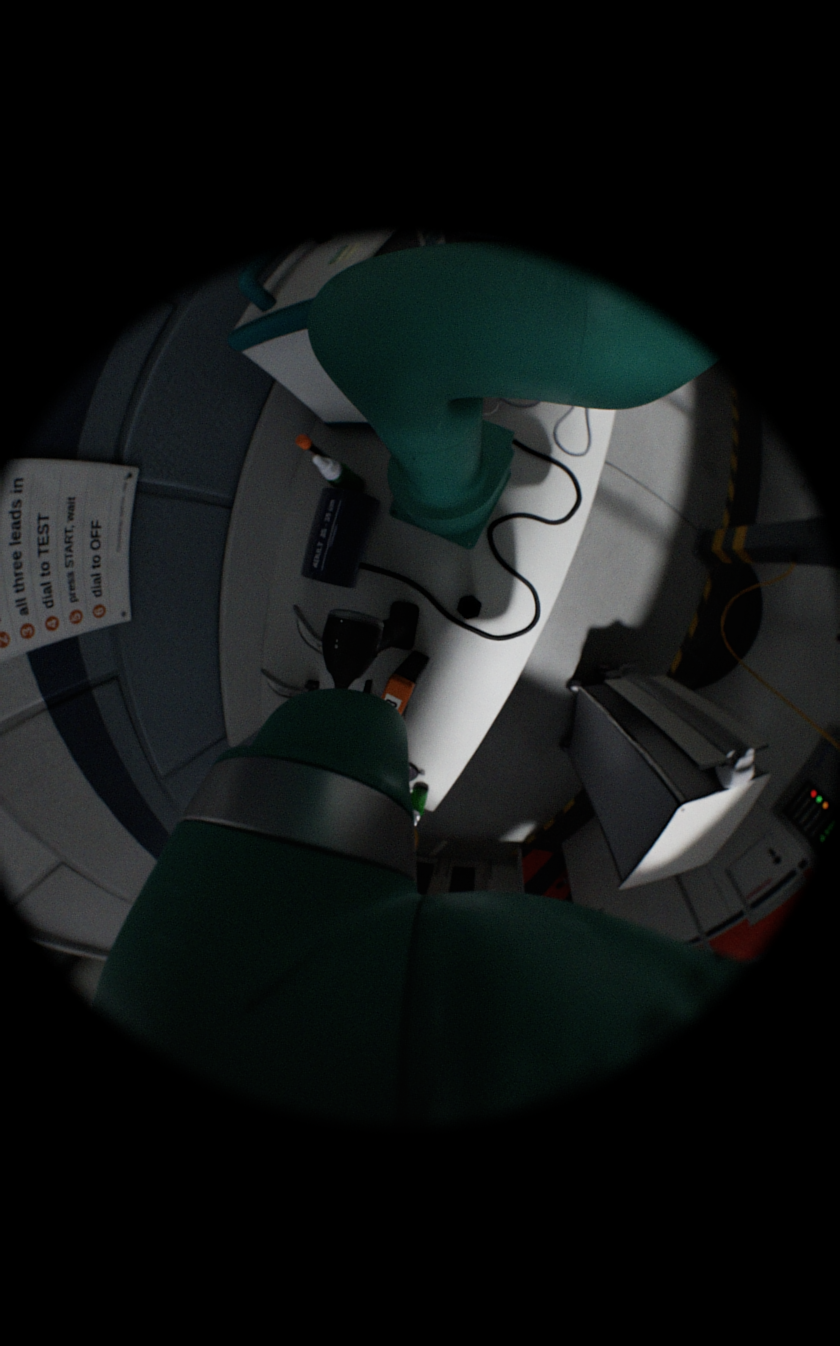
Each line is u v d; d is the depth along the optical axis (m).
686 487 0.488
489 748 1.346
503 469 0.177
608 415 0.141
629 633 0.899
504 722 1.263
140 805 0.232
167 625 0.235
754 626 0.431
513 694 1.193
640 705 0.561
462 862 1.800
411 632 0.337
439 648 0.343
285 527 0.331
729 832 0.250
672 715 0.459
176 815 0.318
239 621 0.343
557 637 1.029
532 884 1.260
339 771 0.056
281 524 0.328
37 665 0.071
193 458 0.150
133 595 0.170
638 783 0.491
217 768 0.051
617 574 0.826
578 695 1.000
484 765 1.398
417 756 0.425
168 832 0.296
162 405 0.074
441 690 0.366
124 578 0.148
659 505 0.605
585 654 1.012
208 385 0.096
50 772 0.086
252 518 0.268
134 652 0.196
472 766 1.423
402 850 0.052
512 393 0.056
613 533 0.760
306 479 0.292
